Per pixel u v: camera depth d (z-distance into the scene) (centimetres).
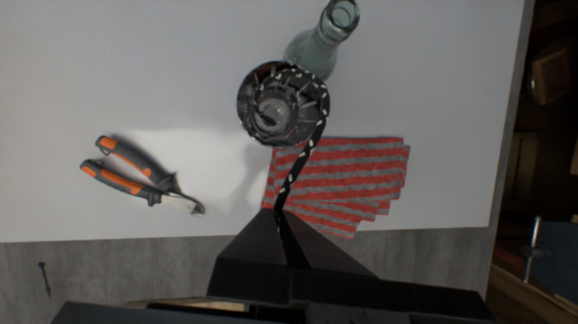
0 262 35.6
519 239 102.9
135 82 33.7
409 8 36.2
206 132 35.8
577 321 103.3
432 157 40.6
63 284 37.2
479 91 39.6
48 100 32.8
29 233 35.3
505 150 42.0
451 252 44.1
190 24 33.3
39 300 37.1
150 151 35.4
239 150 36.8
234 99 35.5
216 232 38.5
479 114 40.3
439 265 44.3
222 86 35.1
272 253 6.5
